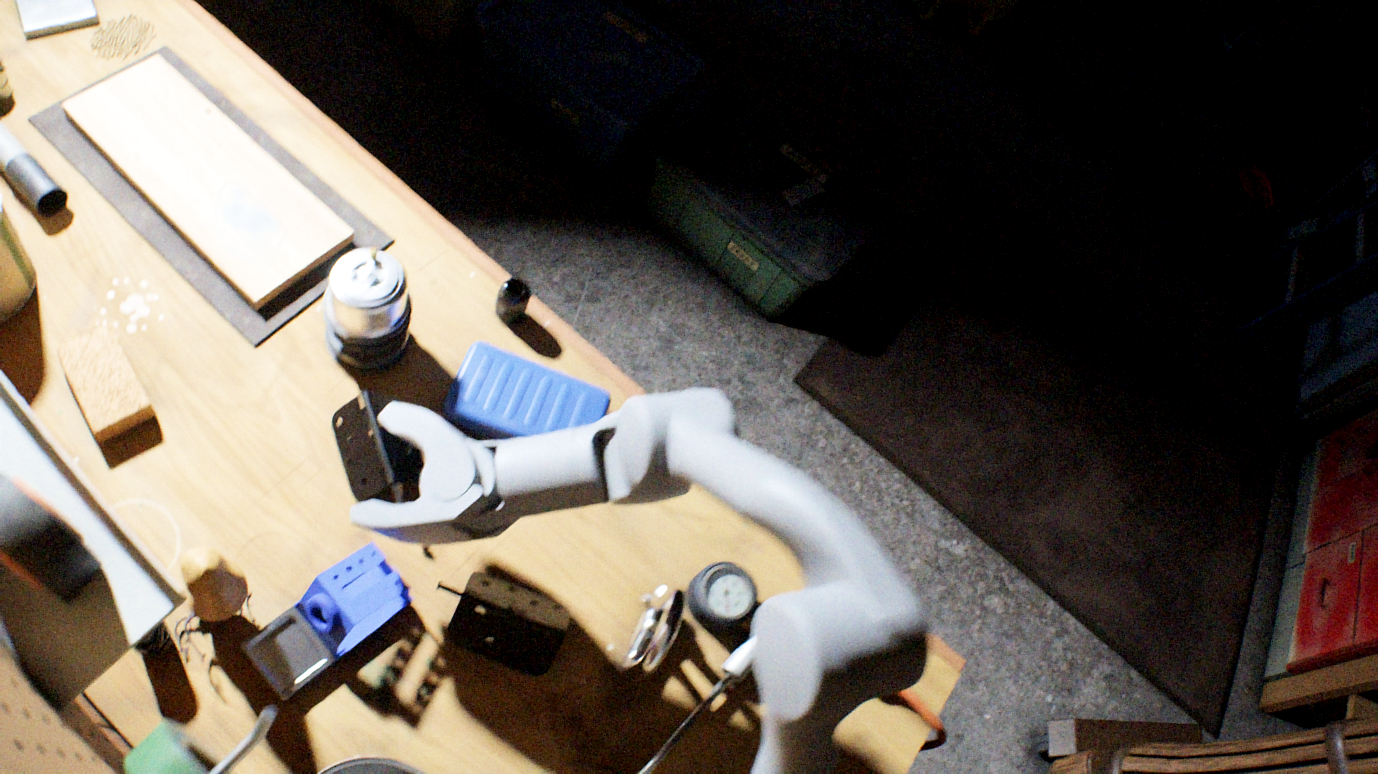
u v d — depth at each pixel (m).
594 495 0.656
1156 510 2.390
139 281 0.825
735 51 2.841
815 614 0.400
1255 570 2.415
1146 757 1.653
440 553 0.795
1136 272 2.994
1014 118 3.243
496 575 0.803
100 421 0.713
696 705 0.798
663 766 0.757
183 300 0.832
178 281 0.841
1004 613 2.033
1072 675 2.002
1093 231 3.025
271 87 1.012
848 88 2.945
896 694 0.869
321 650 0.699
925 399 2.298
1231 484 2.577
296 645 0.700
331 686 0.699
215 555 0.619
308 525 0.765
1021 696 1.926
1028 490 2.256
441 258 0.965
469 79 2.374
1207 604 2.270
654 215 2.270
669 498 0.662
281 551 0.744
